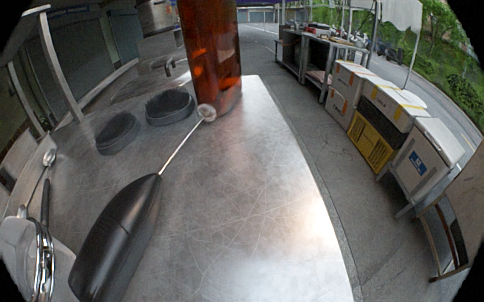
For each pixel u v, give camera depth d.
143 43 0.835
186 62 0.656
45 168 0.171
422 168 0.550
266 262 0.090
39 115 1.723
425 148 0.519
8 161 0.076
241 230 0.107
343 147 1.295
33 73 1.238
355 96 1.158
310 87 2.159
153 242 0.101
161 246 0.100
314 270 0.082
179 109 0.202
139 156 0.166
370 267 0.611
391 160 0.947
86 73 3.282
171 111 0.198
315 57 2.460
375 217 0.823
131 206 0.087
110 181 0.143
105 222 0.075
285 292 0.075
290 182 0.131
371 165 1.093
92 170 0.157
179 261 0.092
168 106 0.203
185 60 0.646
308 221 0.106
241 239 0.103
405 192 0.691
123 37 4.965
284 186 0.129
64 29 1.746
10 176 0.080
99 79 3.981
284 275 0.083
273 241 0.100
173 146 0.173
